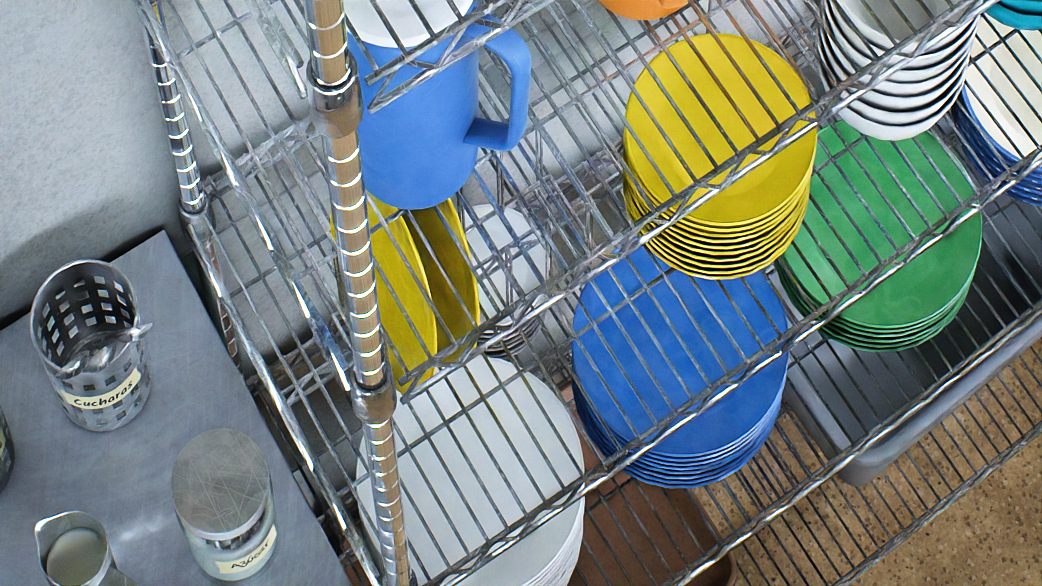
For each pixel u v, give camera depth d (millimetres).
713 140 2026
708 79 2063
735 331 2356
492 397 2278
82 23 1884
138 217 2120
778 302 2363
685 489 2340
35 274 2075
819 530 2901
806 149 2011
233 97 2091
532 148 2134
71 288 2000
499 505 2214
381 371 1590
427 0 1534
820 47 2092
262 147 1722
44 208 2018
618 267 2391
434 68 1366
